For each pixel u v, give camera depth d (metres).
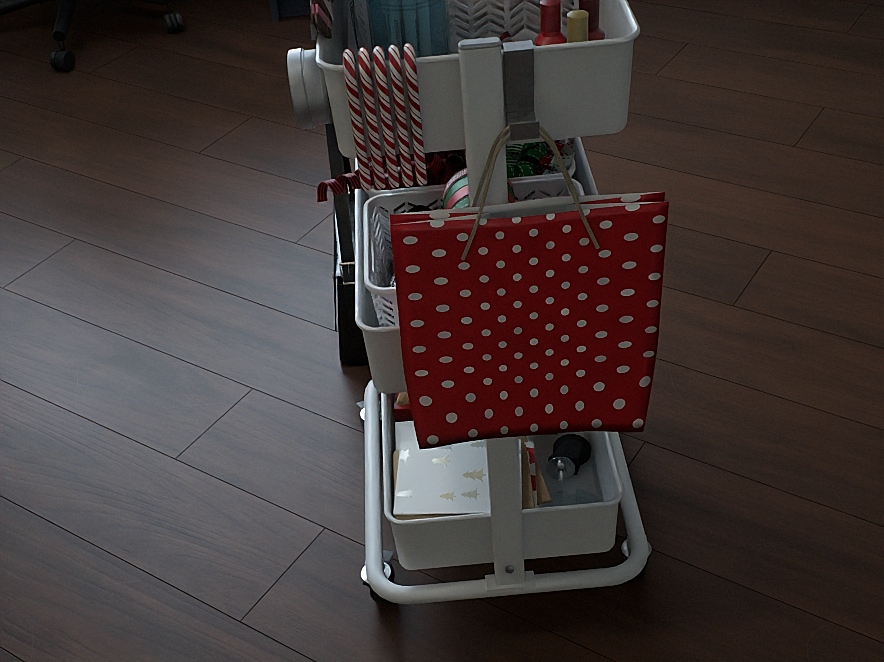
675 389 1.792
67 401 1.883
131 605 1.539
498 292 1.089
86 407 1.868
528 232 1.049
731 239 2.100
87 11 3.202
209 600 1.535
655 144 2.391
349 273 1.780
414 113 1.008
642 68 2.670
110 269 2.180
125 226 2.298
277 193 2.354
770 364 1.821
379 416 1.699
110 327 2.034
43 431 1.830
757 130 2.403
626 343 1.141
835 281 1.977
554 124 1.040
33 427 1.839
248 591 1.542
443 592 1.398
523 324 1.114
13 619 1.537
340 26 1.236
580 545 1.394
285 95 2.703
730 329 1.897
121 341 2.000
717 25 2.819
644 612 1.466
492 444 1.250
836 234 2.086
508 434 1.205
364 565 1.561
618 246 1.069
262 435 1.782
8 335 2.039
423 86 1.008
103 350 1.983
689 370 1.825
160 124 2.635
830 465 1.641
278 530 1.624
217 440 1.781
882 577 1.481
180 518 1.657
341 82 1.001
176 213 2.322
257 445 1.765
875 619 1.432
